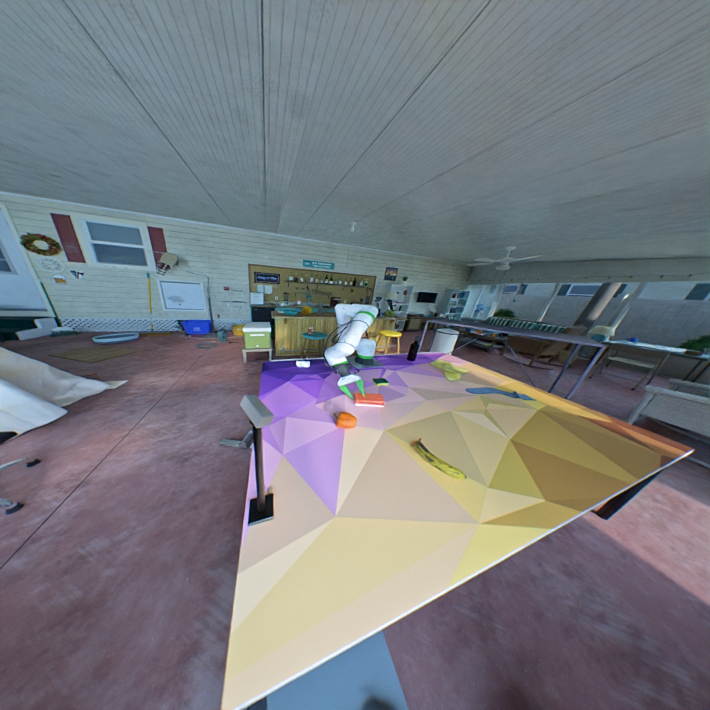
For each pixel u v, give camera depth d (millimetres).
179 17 626
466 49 641
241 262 4079
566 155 1079
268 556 402
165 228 3494
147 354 2791
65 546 775
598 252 3187
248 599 345
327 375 1272
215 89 869
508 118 881
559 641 630
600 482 621
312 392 1051
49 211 2998
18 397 1213
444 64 690
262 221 3134
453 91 782
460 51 648
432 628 639
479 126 938
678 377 3115
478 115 880
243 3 579
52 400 1639
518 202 1686
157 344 3246
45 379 1614
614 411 2059
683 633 661
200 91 886
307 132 1079
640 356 3429
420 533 457
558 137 962
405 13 568
